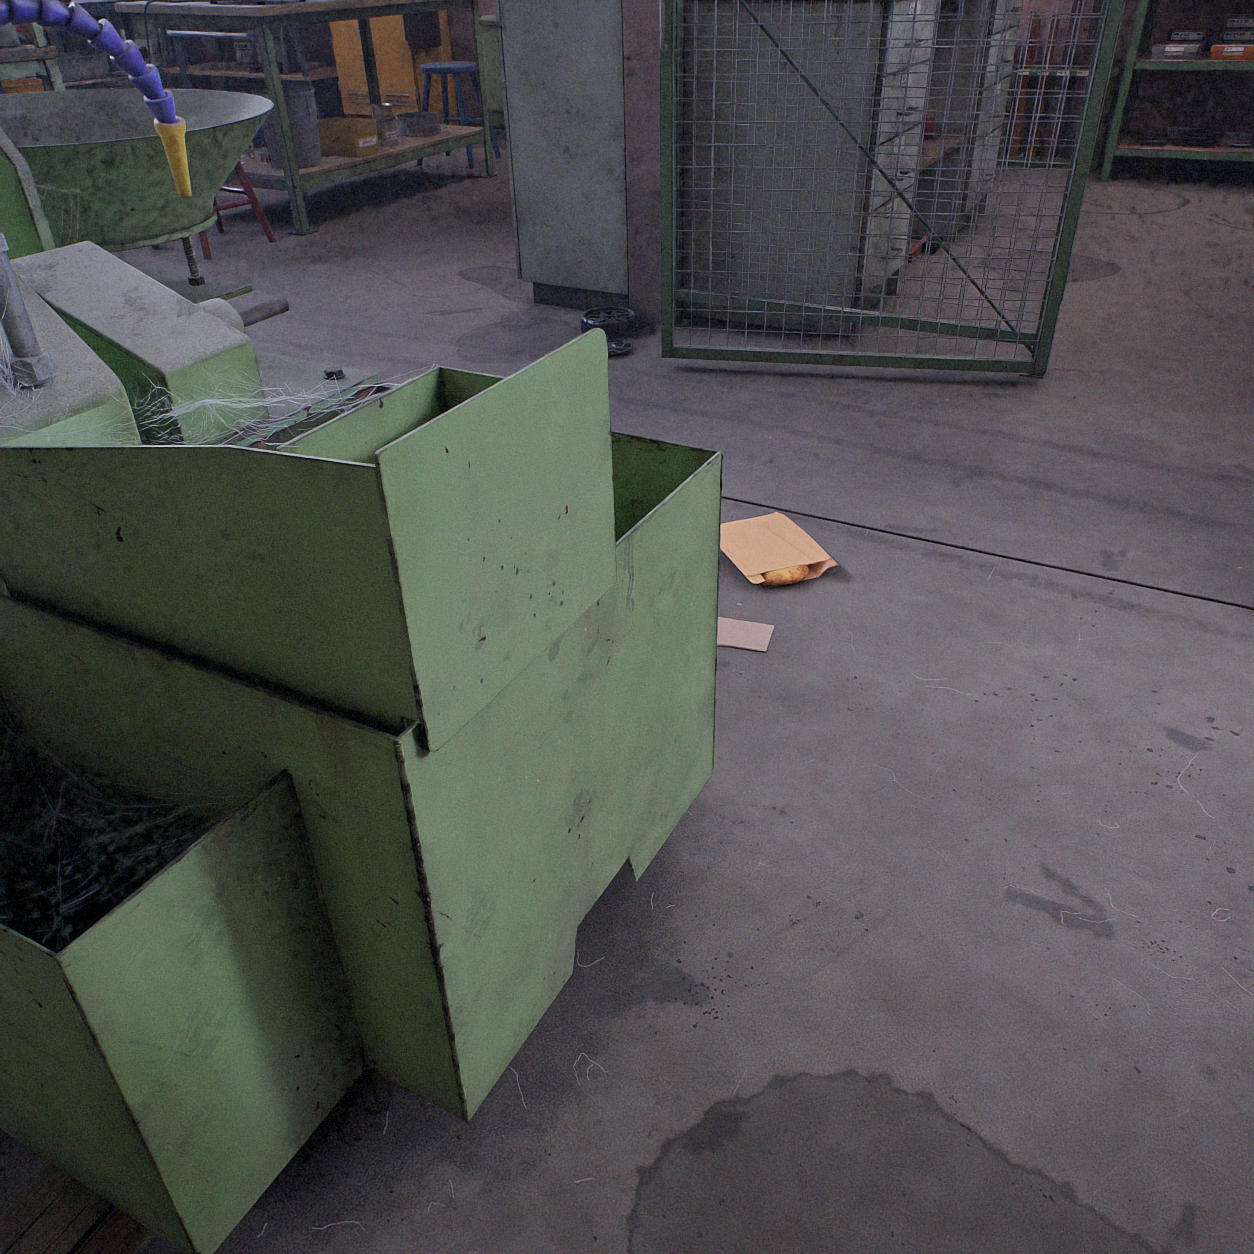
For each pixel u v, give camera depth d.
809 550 1.951
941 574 1.909
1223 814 1.383
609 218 3.101
